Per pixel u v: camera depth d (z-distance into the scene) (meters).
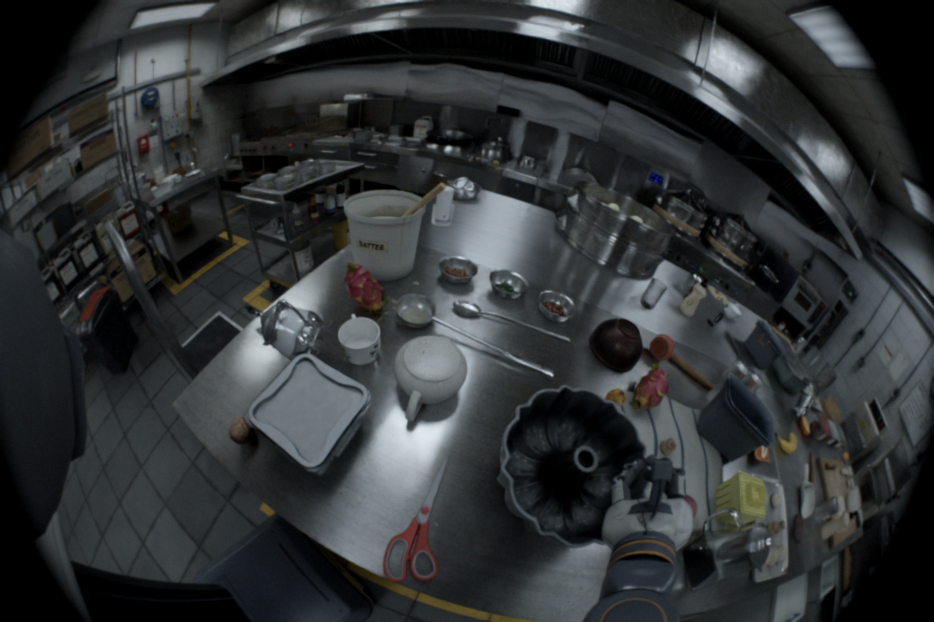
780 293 1.686
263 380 0.441
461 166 2.166
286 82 2.714
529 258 0.941
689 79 1.100
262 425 0.320
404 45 2.084
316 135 2.365
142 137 1.490
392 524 0.321
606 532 0.183
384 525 0.317
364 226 0.592
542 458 0.417
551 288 0.825
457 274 0.757
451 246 0.909
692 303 0.854
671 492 0.193
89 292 0.705
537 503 0.366
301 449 0.321
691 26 0.813
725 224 1.724
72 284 0.525
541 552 0.312
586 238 1.011
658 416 0.524
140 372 0.952
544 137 2.419
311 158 2.504
